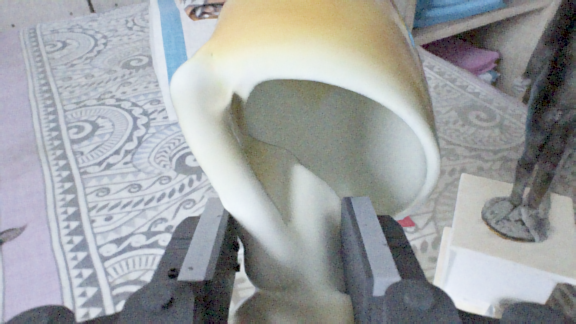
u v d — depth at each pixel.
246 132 0.114
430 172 0.134
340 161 0.193
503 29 1.197
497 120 0.525
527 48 1.152
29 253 0.391
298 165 0.122
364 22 0.111
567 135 0.239
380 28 0.115
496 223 0.294
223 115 0.103
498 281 0.301
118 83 0.624
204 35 0.527
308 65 0.099
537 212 0.292
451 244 0.289
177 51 0.514
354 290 0.094
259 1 0.108
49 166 0.486
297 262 0.104
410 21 0.845
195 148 0.102
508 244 0.287
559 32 0.210
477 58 1.125
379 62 0.106
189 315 0.070
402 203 0.164
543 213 0.292
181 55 0.512
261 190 0.105
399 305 0.072
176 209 0.425
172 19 0.536
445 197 0.428
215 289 0.084
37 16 0.863
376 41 0.110
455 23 0.930
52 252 0.390
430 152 0.124
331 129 0.195
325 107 0.194
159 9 0.584
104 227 0.411
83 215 0.424
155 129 0.533
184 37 0.522
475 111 0.538
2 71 0.670
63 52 0.705
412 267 0.090
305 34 0.100
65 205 0.436
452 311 0.070
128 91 0.608
